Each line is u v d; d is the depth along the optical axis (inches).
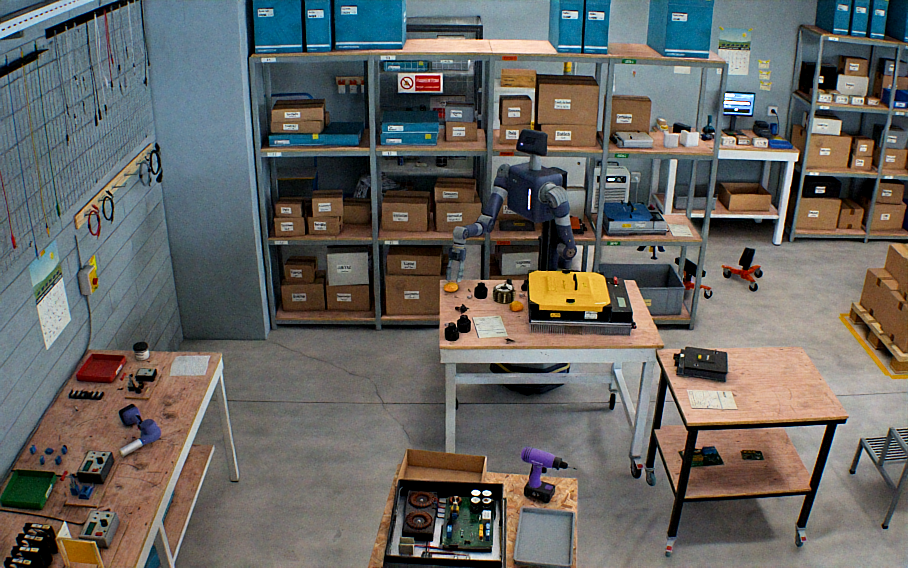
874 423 185.82
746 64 277.01
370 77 195.39
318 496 163.90
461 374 190.55
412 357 213.46
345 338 221.62
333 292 225.09
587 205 228.45
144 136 186.28
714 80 279.58
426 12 268.12
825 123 271.71
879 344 216.48
